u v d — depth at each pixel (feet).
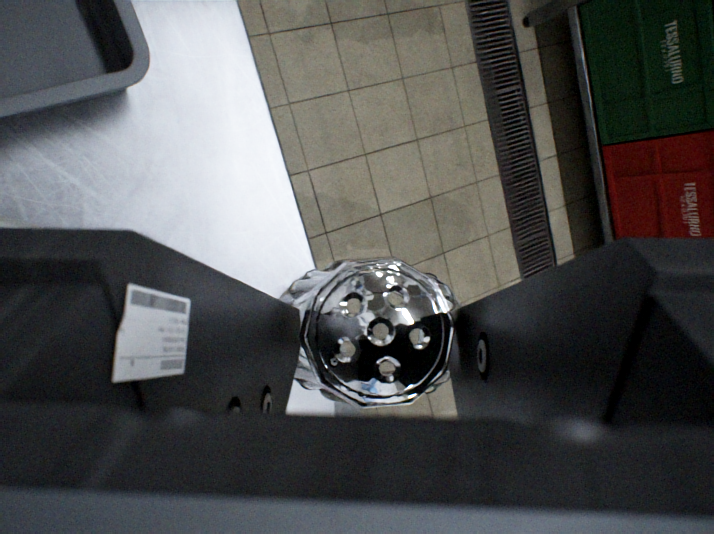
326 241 4.490
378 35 4.508
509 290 0.223
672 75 4.049
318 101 4.335
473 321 0.303
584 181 5.733
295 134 4.279
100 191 1.104
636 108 4.414
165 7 1.123
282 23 4.143
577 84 5.549
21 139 1.035
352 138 4.499
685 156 4.171
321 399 1.373
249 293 0.248
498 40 5.314
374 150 4.600
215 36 1.172
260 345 0.274
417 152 4.790
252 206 1.246
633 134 4.511
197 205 1.192
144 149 1.133
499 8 5.108
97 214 1.106
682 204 4.327
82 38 1.052
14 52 1.006
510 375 0.219
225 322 0.209
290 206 1.287
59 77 1.041
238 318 0.229
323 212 4.451
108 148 1.103
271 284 1.285
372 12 4.463
